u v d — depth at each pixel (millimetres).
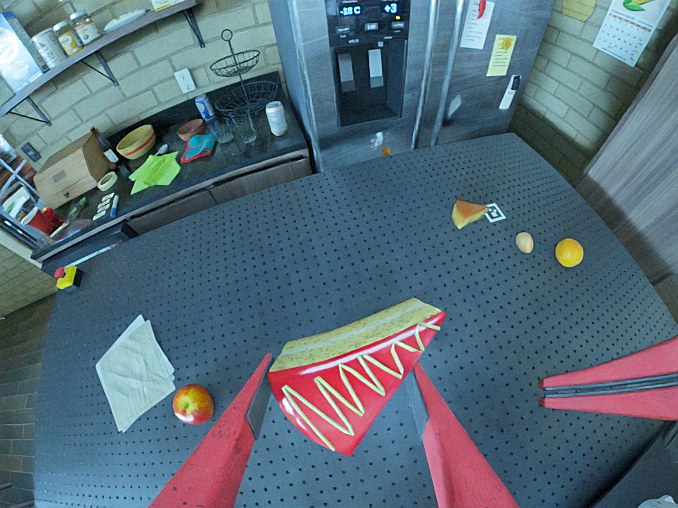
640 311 401
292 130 895
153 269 611
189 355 478
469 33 546
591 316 426
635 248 639
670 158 429
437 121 749
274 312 521
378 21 486
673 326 354
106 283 601
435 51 585
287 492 329
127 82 840
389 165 740
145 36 723
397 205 653
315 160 919
